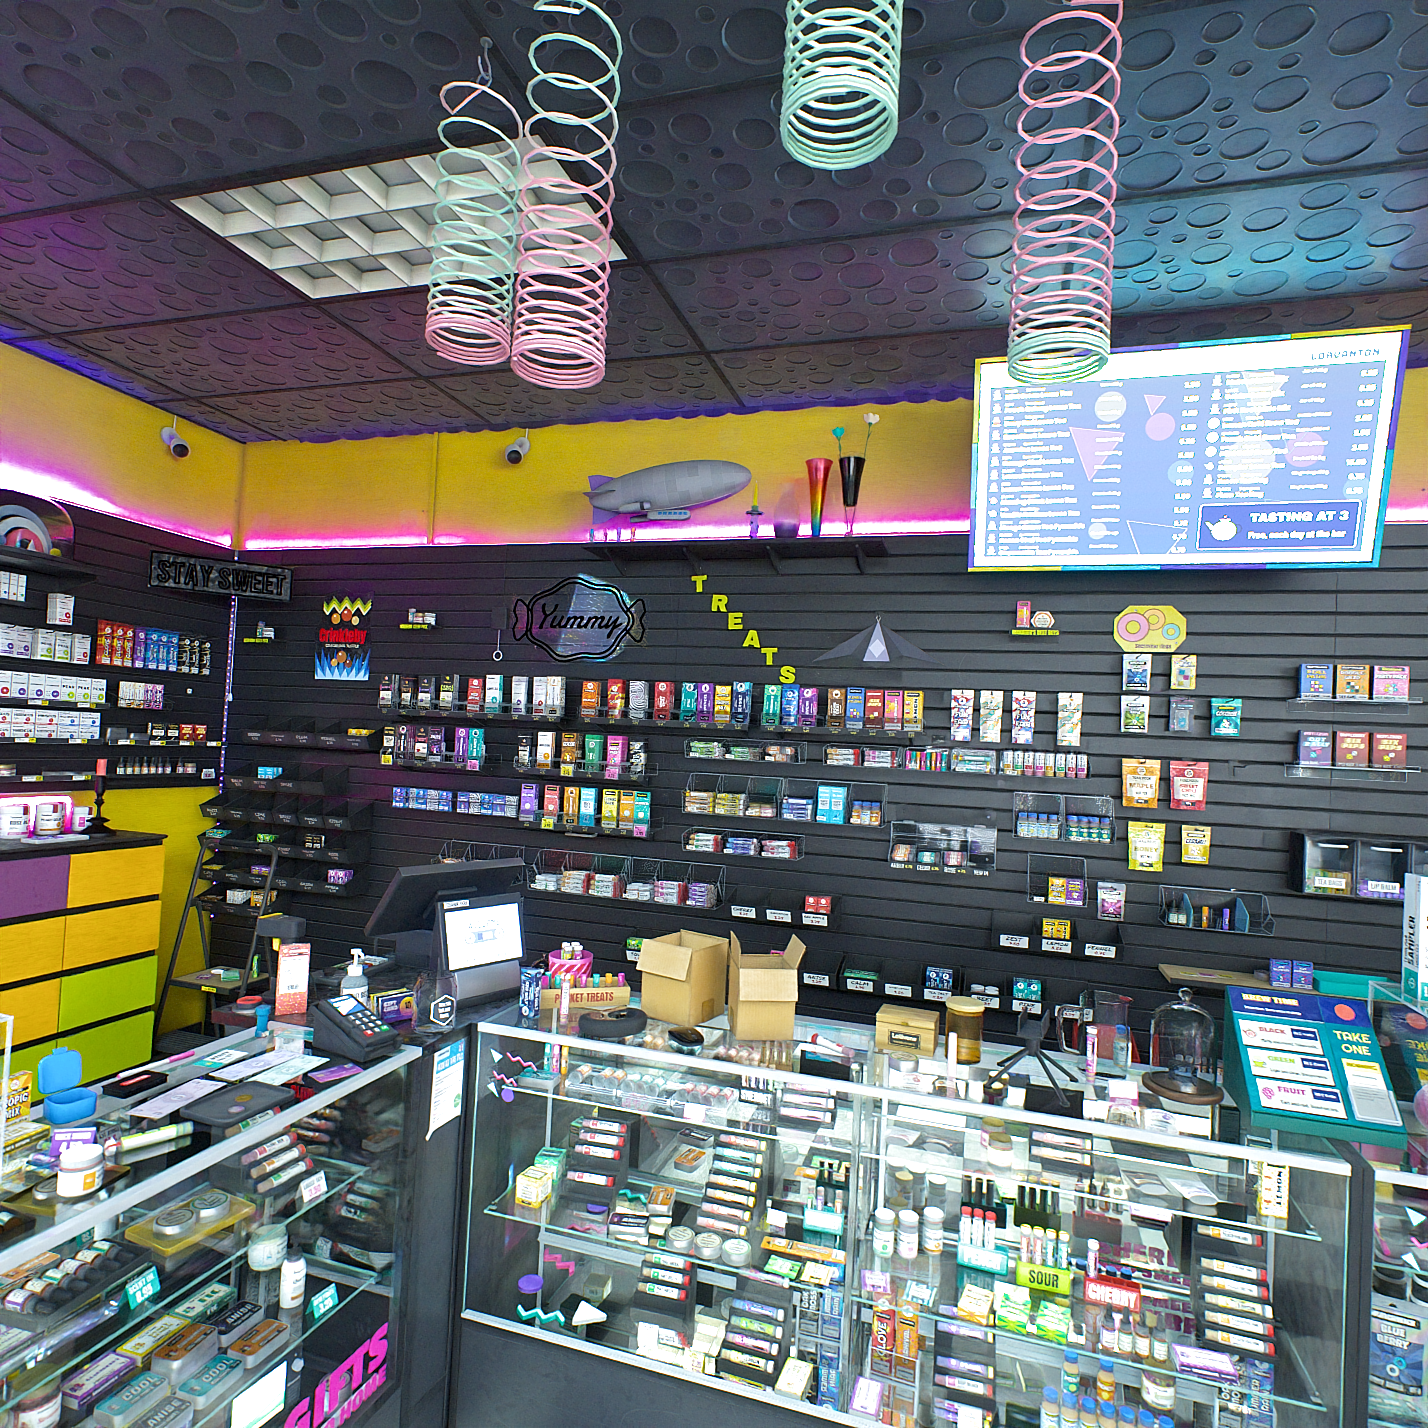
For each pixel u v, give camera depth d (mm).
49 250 2744
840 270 2618
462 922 2168
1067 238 1444
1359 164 2055
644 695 3619
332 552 4311
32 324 3265
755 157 2137
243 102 2036
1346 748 2961
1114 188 1487
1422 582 2967
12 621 3478
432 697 3933
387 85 1965
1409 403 3017
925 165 2135
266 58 1898
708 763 3690
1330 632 3040
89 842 3331
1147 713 3155
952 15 1697
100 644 3794
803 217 2376
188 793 4299
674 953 2079
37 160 2287
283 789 4155
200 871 4265
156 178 2340
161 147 2218
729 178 2227
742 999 1969
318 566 4333
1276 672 3084
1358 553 2760
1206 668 3150
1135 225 2326
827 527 3603
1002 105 1927
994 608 3375
